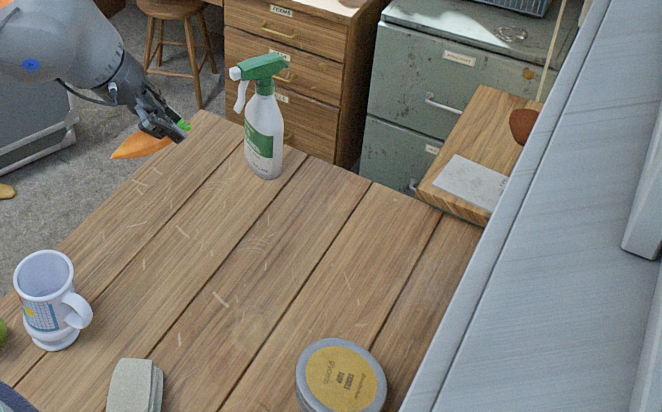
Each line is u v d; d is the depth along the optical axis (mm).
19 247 2328
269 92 1175
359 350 919
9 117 2402
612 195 589
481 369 474
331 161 2306
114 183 2539
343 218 1166
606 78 717
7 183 2587
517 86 1799
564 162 625
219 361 973
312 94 2221
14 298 1090
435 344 500
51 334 978
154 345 1003
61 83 948
